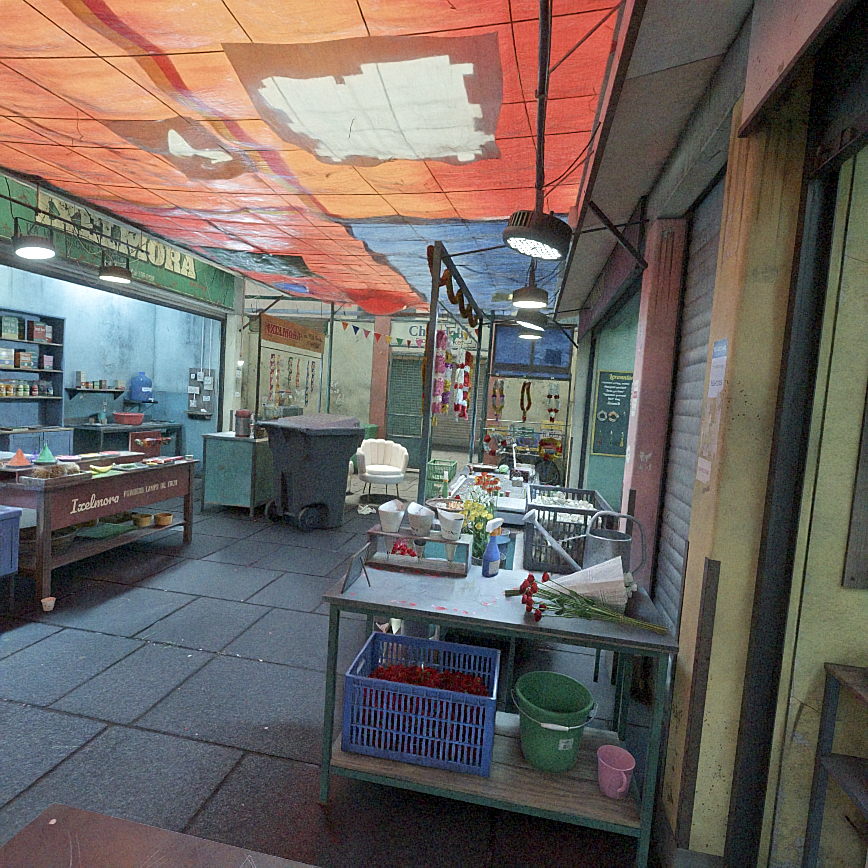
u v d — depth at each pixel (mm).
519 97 2110
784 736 1461
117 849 652
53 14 1698
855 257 1357
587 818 1647
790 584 1394
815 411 1395
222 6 1607
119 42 1805
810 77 1352
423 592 1831
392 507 2184
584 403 6557
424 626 2302
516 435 7000
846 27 1262
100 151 2847
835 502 1399
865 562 1383
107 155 2874
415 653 2308
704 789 1505
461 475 4697
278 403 5977
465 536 2107
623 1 1426
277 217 3702
